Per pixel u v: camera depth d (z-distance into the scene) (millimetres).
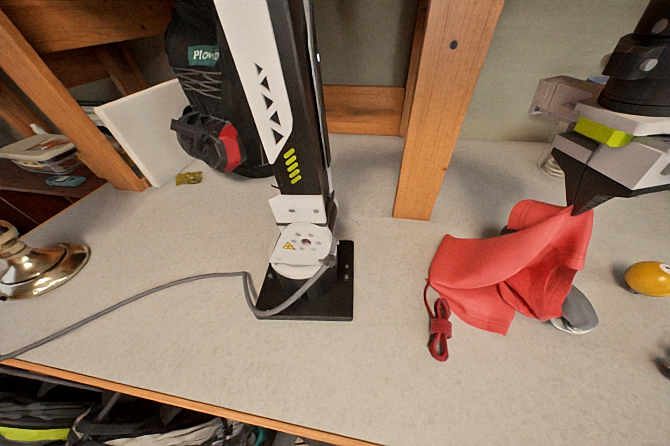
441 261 364
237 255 409
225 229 456
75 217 490
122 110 464
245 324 321
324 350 296
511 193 518
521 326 312
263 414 251
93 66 629
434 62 273
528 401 255
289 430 242
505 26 526
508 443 231
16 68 371
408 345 298
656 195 503
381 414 249
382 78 642
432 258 395
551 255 272
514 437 234
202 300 349
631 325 310
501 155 640
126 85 696
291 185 197
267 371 280
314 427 243
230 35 124
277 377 276
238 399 261
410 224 455
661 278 303
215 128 447
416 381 270
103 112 434
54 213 1014
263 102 147
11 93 857
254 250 416
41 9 381
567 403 253
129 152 494
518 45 546
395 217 464
